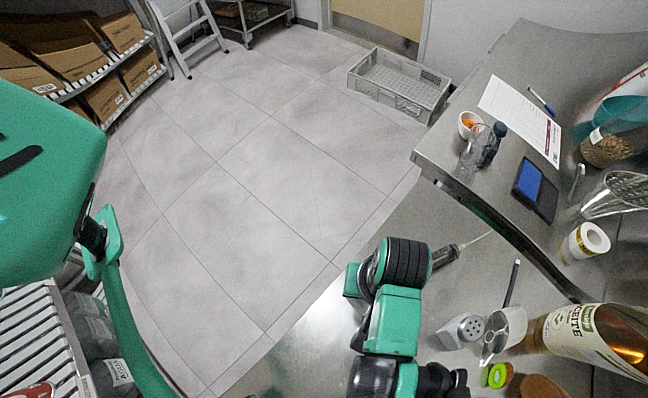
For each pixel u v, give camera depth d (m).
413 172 1.626
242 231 1.500
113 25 1.403
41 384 0.605
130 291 1.339
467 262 0.492
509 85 0.724
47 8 1.480
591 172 0.573
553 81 0.770
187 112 1.940
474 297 0.461
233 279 1.385
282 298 1.340
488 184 0.563
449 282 0.478
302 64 2.105
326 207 1.546
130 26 1.481
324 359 0.430
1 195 0.088
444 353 0.421
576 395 0.352
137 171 1.724
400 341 0.192
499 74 0.747
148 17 1.501
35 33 1.378
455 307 0.457
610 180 0.468
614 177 0.462
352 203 1.552
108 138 1.934
